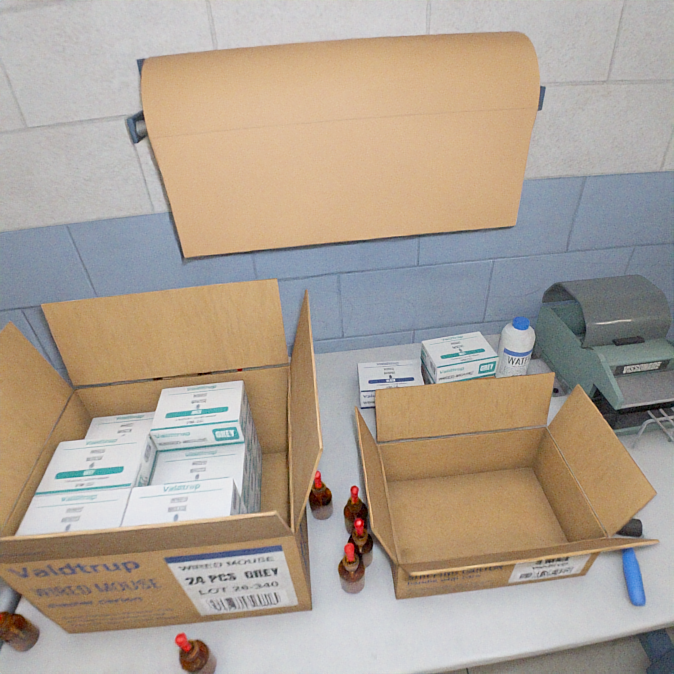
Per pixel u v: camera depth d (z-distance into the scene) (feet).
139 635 2.167
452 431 2.599
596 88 2.936
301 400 1.995
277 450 3.065
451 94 2.139
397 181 2.364
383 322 3.957
